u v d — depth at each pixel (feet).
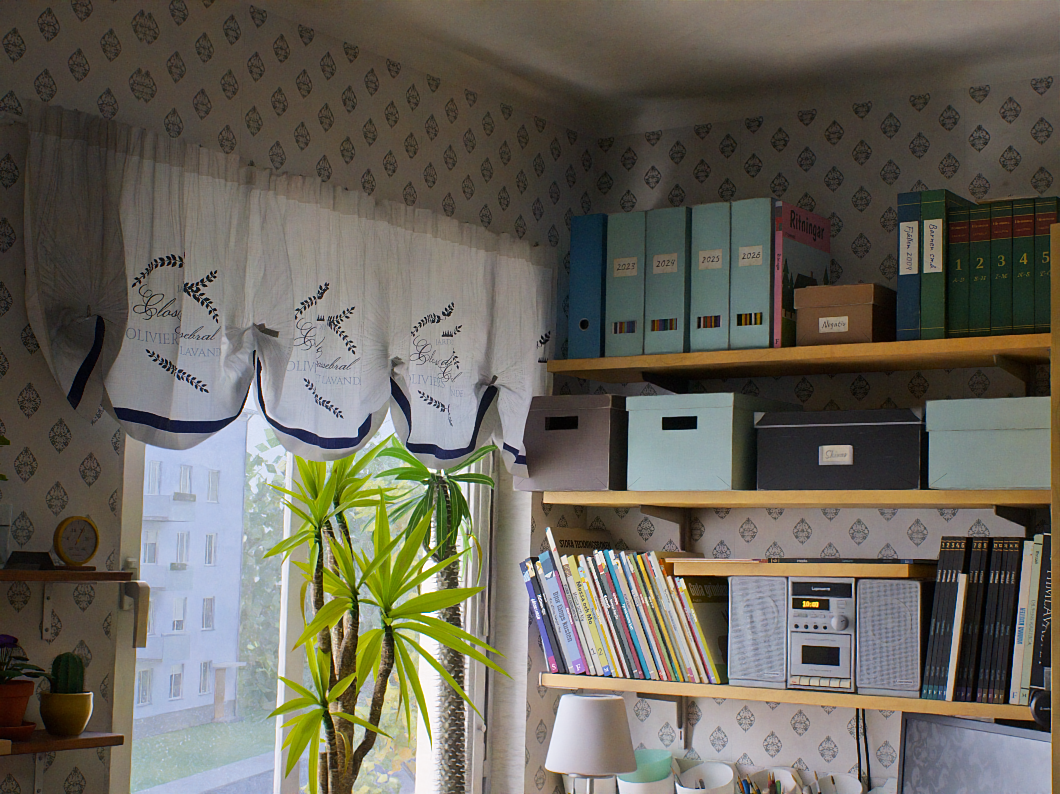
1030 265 10.700
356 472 11.281
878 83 12.276
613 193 13.504
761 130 12.817
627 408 12.049
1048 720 9.782
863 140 12.346
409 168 11.742
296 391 10.451
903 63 11.982
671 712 12.805
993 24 11.084
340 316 10.932
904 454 10.986
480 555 11.743
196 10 10.169
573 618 12.328
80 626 9.323
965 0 10.634
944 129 12.008
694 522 12.839
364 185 11.354
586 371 12.505
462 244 11.955
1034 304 10.665
